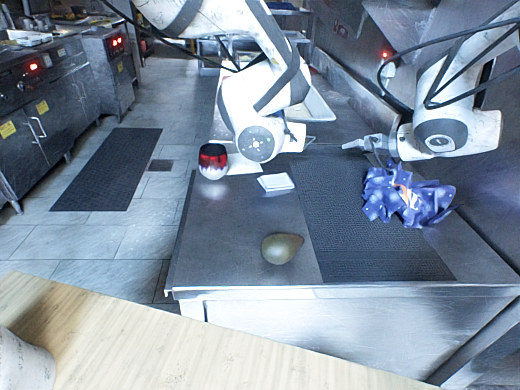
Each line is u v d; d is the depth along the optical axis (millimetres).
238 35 2035
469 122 509
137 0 330
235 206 734
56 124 2226
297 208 739
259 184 818
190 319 531
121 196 2167
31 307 536
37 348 454
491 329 671
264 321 621
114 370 457
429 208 734
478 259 626
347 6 1335
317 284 554
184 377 453
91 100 2838
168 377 452
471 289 579
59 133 2264
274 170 883
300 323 633
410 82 981
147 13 344
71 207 2039
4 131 1738
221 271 568
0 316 521
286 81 487
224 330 517
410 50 446
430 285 566
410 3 869
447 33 817
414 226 684
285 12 1955
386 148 673
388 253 624
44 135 2043
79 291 566
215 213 708
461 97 327
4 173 1738
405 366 809
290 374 463
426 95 532
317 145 1035
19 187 1855
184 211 788
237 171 868
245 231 663
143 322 522
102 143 2828
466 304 614
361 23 1366
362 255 616
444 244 658
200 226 669
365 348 727
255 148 514
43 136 2047
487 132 529
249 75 511
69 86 2465
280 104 528
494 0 679
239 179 834
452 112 503
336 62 1631
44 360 442
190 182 900
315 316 618
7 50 1951
